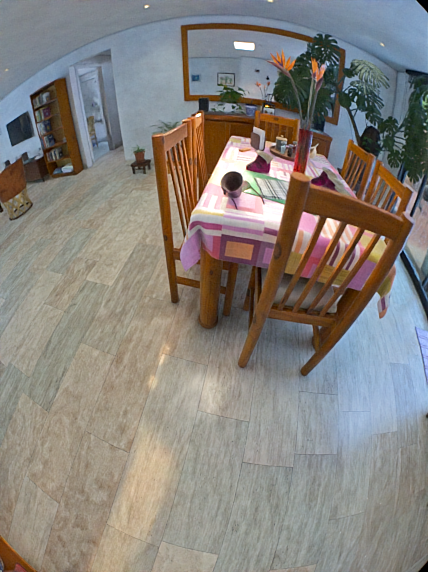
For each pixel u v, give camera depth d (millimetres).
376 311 1349
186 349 1304
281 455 860
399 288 1478
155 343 1338
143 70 2311
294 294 896
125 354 1293
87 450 908
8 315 1503
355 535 400
